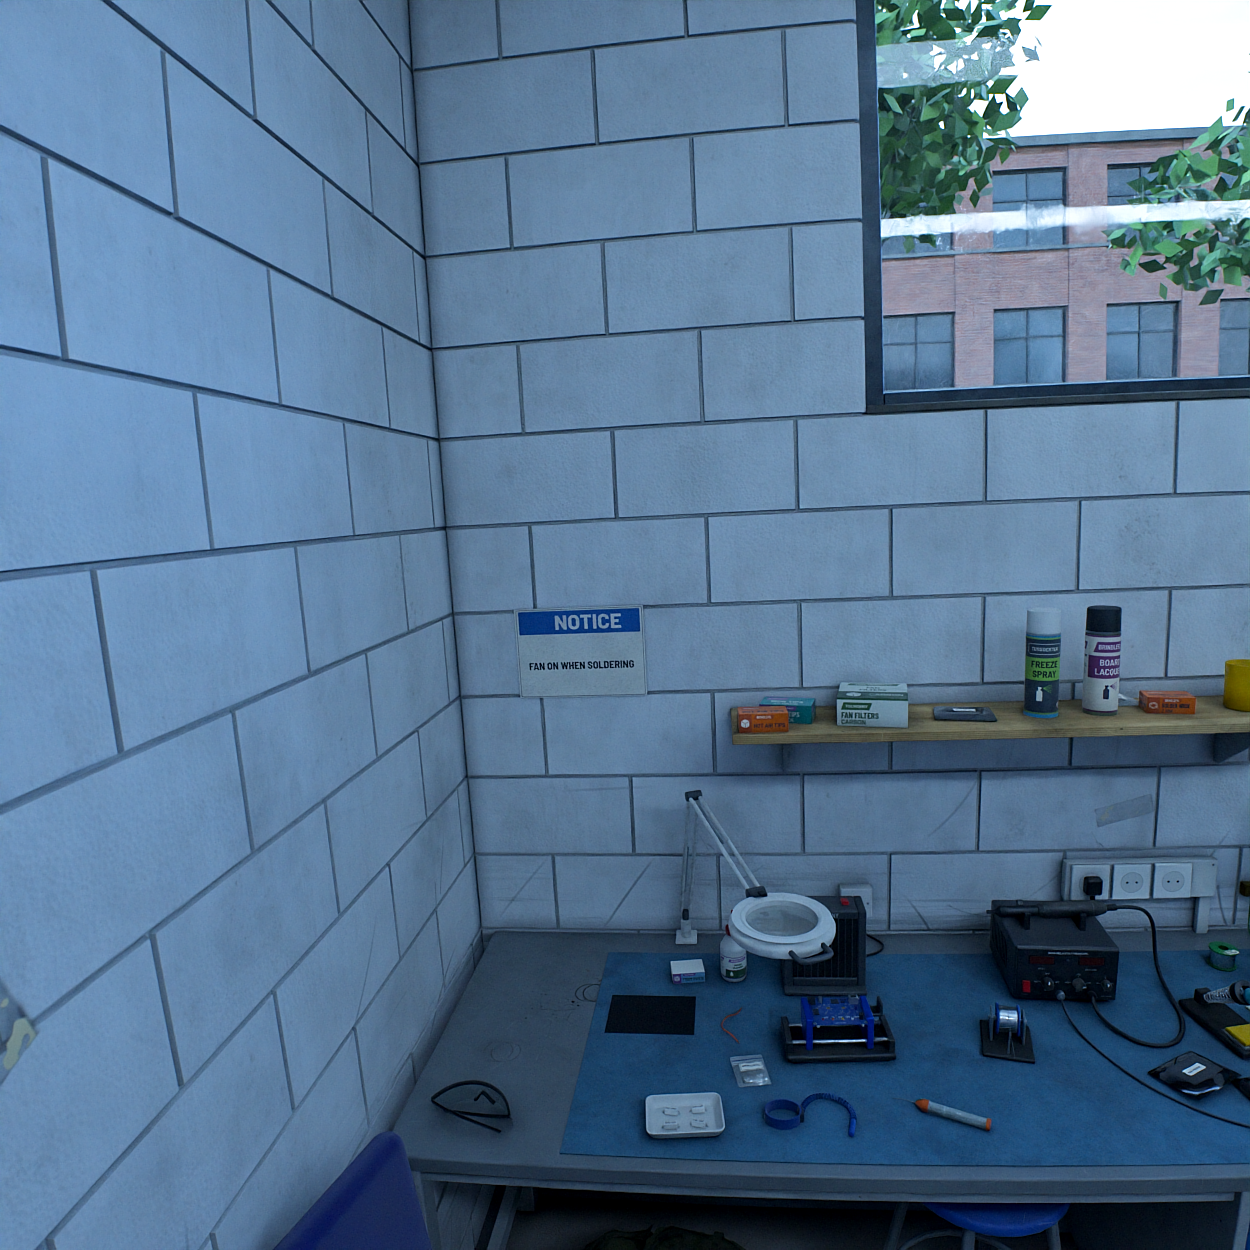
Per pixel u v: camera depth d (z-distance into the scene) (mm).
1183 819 1746
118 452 817
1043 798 1774
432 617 1730
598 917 1941
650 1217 2005
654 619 1808
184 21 920
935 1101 1317
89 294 777
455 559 1837
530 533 1815
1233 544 1642
